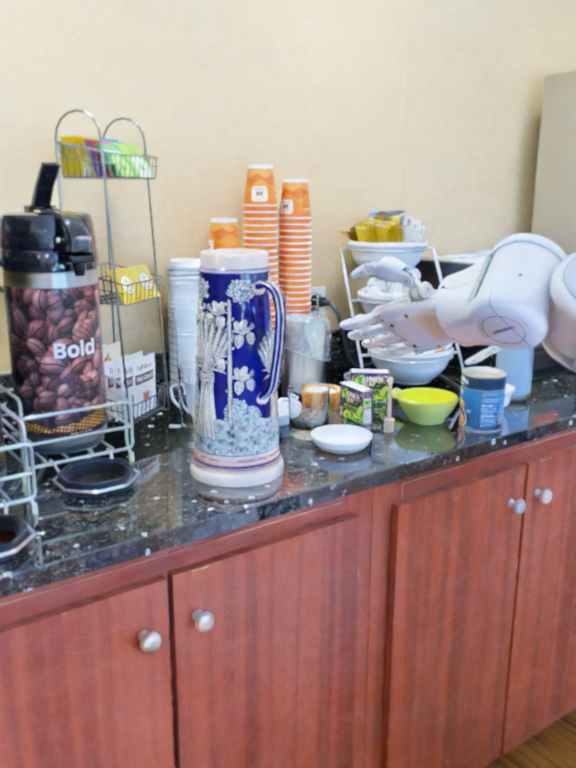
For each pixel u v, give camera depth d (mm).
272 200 1698
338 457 1340
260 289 1155
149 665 1091
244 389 1181
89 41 1494
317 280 1957
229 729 1211
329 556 1262
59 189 1392
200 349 1190
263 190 1684
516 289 706
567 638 1796
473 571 1513
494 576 1561
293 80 1788
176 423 1532
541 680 1765
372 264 853
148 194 1507
